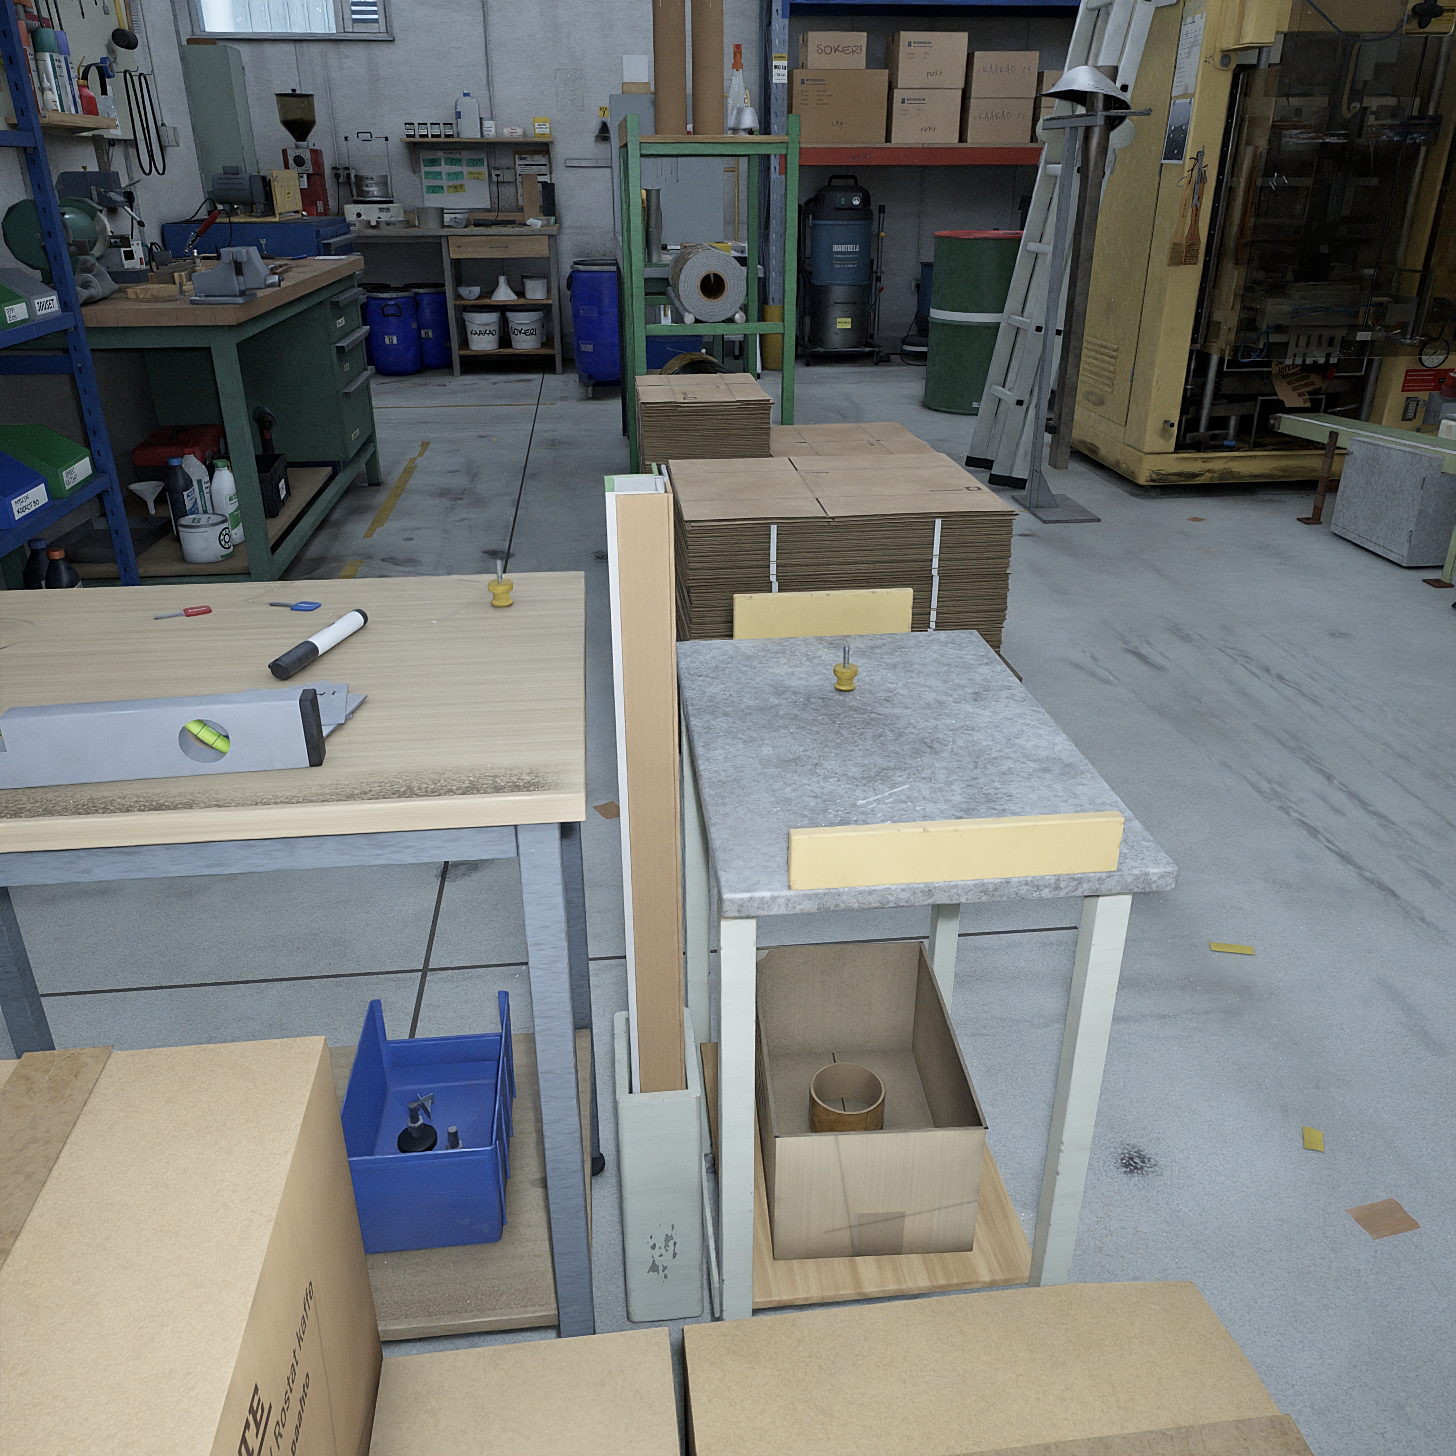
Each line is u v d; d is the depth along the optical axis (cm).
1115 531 428.5
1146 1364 83.2
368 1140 123.7
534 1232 116.8
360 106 747.1
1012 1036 179.4
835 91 717.8
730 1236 105.3
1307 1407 125.8
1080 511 449.0
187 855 82.3
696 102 339.0
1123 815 94.2
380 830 80.4
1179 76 424.0
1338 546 410.6
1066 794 97.4
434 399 679.1
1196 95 414.2
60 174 342.0
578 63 749.9
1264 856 226.1
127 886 217.8
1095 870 86.4
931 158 733.9
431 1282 111.6
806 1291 113.9
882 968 139.3
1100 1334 85.3
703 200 543.3
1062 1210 108.3
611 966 195.4
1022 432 475.4
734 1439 78.3
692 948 140.5
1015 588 370.8
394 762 85.2
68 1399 50.5
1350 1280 140.1
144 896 214.8
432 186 768.9
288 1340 59.5
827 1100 136.6
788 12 693.2
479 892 215.6
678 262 369.5
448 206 774.8
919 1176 113.3
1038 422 439.4
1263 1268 141.6
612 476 98.6
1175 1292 88.9
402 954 198.6
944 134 737.1
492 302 738.5
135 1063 69.4
